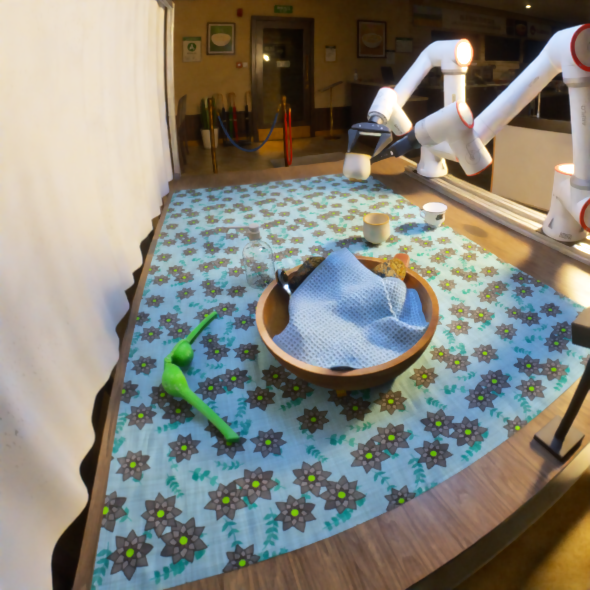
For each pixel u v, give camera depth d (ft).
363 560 0.494
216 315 1.899
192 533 0.476
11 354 0.534
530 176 8.522
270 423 1.130
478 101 23.661
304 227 3.514
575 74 2.363
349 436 1.109
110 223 1.931
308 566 0.452
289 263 2.763
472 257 2.910
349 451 1.019
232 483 0.745
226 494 0.685
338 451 1.014
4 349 0.514
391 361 1.360
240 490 0.721
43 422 0.515
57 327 0.887
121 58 2.605
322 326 1.641
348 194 4.580
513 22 28.645
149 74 3.729
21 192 0.899
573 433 0.970
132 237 2.287
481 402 1.307
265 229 3.387
